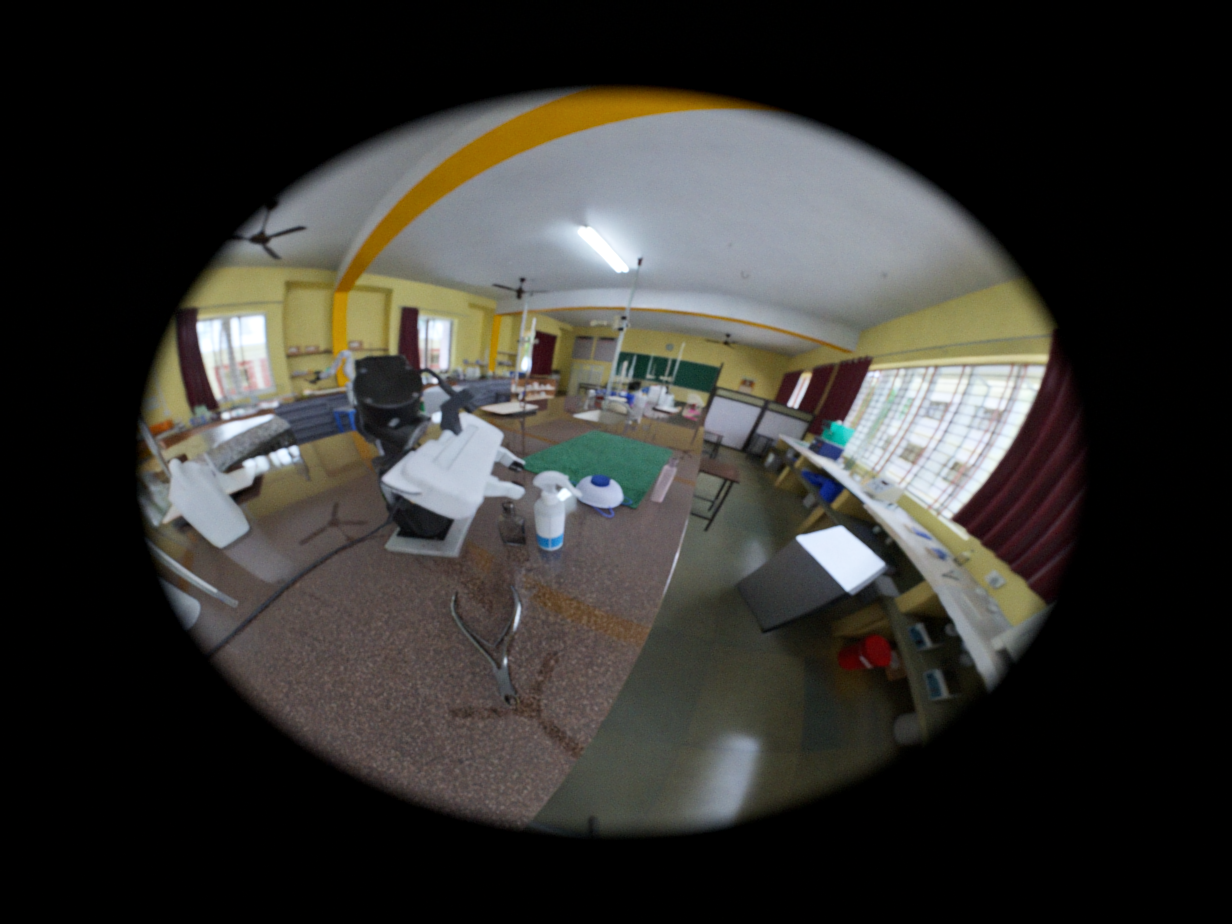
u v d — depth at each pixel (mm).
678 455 913
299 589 109
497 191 591
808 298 1798
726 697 435
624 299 3306
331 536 217
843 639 607
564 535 388
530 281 3029
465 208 740
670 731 300
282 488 238
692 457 919
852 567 618
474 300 3732
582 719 98
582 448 807
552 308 3916
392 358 121
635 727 324
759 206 575
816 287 1463
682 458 886
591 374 6955
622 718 364
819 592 609
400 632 140
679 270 2142
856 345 2098
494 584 257
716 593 1048
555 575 298
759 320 2652
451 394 171
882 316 1285
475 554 300
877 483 1190
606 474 642
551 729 81
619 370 7728
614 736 282
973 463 511
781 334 3642
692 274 2185
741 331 4382
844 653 488
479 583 252
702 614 905
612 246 1716
